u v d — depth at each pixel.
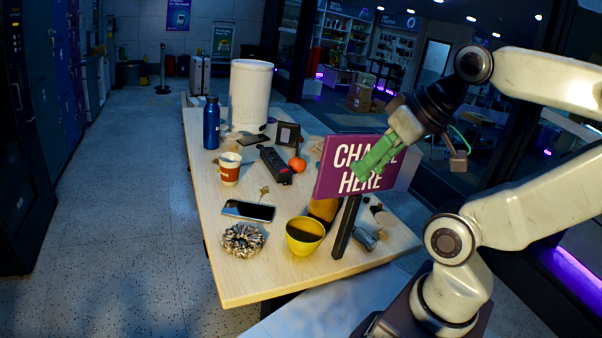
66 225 1.672
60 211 1.768
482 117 4.850
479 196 0.318
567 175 0.223
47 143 1.752
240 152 1.116
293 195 0.917
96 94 3.277
